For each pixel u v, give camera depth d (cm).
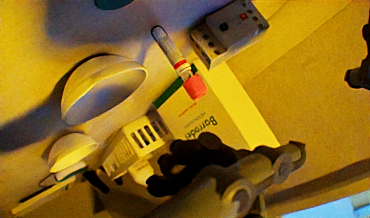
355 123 45.9
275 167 13.7
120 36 23.7
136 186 119.9
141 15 22.5
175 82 50.4
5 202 53.2
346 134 48.0
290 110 55.4
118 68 21.3
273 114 58.7
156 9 23.1
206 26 32.5
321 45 45.6
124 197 136.0
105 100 28.4
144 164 80.0
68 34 18.2
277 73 54.4
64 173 58.4
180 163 16.4
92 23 19.0
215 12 31.0
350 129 47.0
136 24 23.5
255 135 46.4
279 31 48.8
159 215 11.0
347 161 49.5
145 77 26.4
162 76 44.1
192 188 12.1
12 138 27.0
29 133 29.3
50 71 21.0
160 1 22.2
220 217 11.3
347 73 20.2
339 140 49.5
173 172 17.3
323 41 45.0
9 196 50.6
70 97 20.6
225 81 48.3
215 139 17.4
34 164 42.3
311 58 48.0
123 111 49.2
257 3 37.3
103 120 46.2
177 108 52.3
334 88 46.8
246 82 58.7
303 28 45.3
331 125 49.8
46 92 23.7
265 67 54.1
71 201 159.1
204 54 33.1
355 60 41.9
